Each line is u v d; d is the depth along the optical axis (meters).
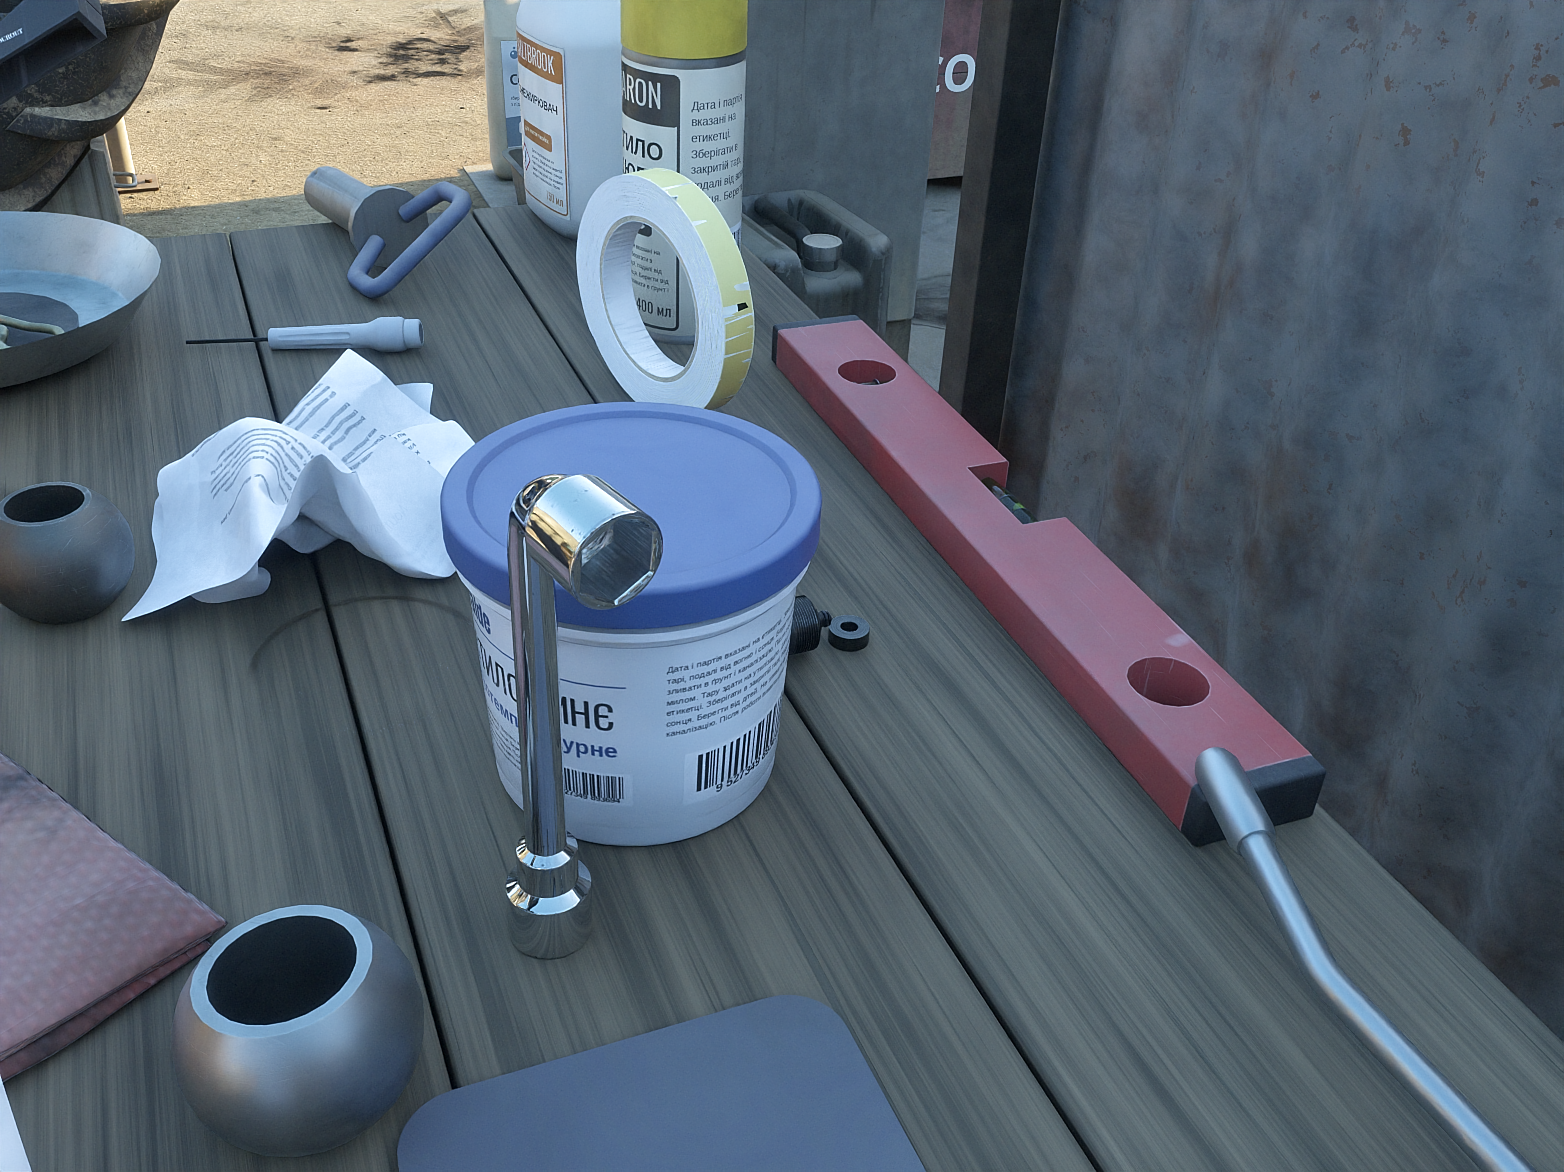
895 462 0.671
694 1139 0.390
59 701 0.537
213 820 0.489
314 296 0.851
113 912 0.443
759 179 2.470
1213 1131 0.404
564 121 0.893
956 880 0.480
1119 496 1.356
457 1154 0.384
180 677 0.551
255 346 0.795
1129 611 0.575
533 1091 0.401
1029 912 0.469
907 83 2.480
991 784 0.520
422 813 0.495
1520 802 0.990
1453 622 1.012
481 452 0.479
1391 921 0.472
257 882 0.466
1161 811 0.512
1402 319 1.022
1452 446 0.993
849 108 2.464
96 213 3.051
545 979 0.438
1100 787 0.521
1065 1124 0.405
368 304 0.844
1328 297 1.061
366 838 0.484
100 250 0.826
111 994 0.422
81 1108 0.395
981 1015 0.434
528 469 0.474
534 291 0.870
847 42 2.401
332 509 0.598
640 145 0.764
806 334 0.782
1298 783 0.498
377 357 0.787
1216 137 1.158
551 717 0.402
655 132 0.755
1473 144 0.931
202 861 0.473
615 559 0.355
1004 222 1.362
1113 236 1.303
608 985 0.437
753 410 0.753
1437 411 0.990
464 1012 0.427
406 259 0.837
